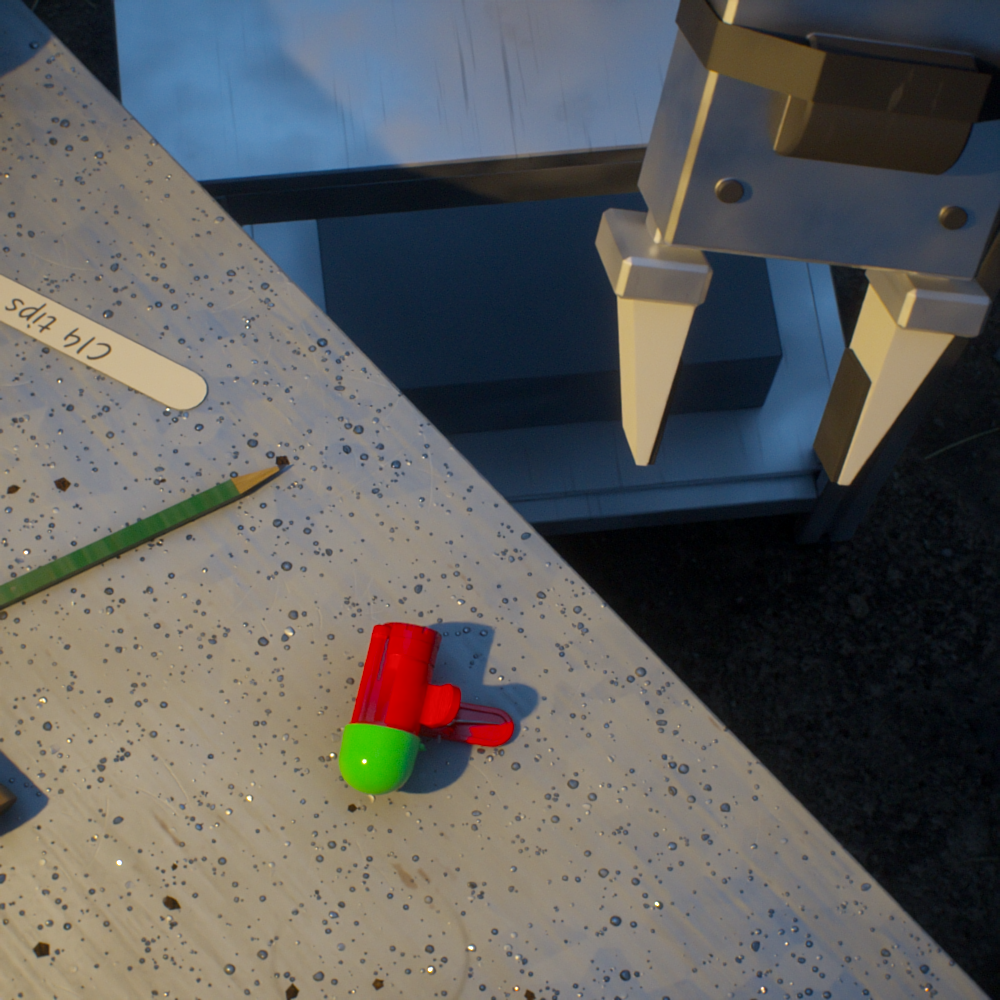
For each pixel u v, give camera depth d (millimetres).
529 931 725
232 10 990
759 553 1671
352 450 781
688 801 740
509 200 1015
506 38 987
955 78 482
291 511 774
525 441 1539
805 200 510
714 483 1541
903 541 1674
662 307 529
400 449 782
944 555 1668
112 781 741
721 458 1536
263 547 769
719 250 516
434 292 1466
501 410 1500
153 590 763
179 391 787
